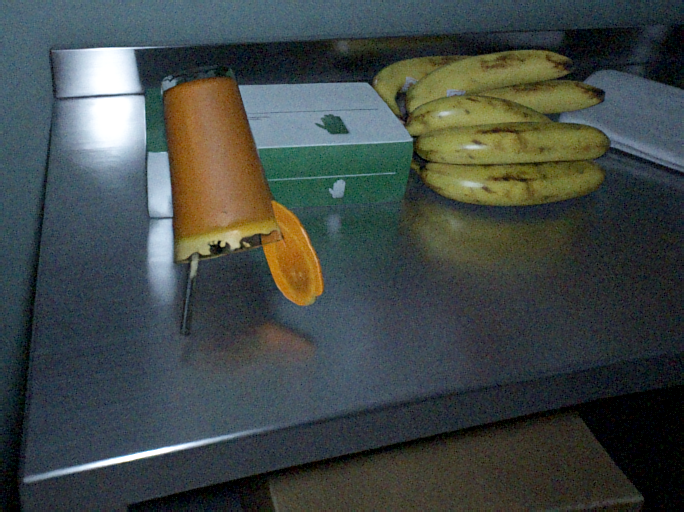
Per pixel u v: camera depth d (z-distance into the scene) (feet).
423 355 1.319
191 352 1.289
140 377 1.229
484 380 1.272
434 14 2.640
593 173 1.836
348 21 2.548
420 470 2.245
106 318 1.357
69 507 1.094
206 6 2.360
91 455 1.085
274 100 1.883
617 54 2.855
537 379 1.297
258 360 1.281
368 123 1.786
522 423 2.438
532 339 1.377
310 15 2.491
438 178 1.805
